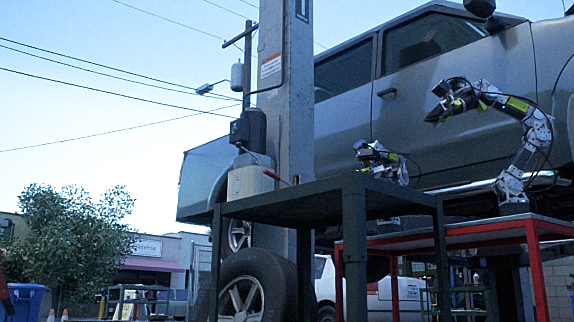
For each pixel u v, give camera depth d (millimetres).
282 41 3169
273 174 2761
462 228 1715
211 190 4769
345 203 1456
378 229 2216
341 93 3877
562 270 9815
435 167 3107
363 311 1362
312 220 2210
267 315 2291
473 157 2934
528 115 1855
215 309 1806
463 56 3138
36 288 5962
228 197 2900
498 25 2984
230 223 4518
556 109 2615
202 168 5048
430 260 4712
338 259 2166
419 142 3205
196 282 10482
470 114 2981
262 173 2820
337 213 2048
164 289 7724
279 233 2853
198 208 4945
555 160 2617
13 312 4666
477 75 3014
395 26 3768
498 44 2980
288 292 2319
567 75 2595
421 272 13036
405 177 2354
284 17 3220
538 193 2985
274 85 3180
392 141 3360
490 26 3011
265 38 3363
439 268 1739
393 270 2372
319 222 2197
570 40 2657
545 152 2650
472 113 2973
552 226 1605
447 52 3248
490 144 2866
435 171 3105
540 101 2693
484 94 1879
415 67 3405
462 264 4921
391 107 3438
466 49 3142
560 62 2663
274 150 3034
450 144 3042
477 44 3094
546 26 2785
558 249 3989
